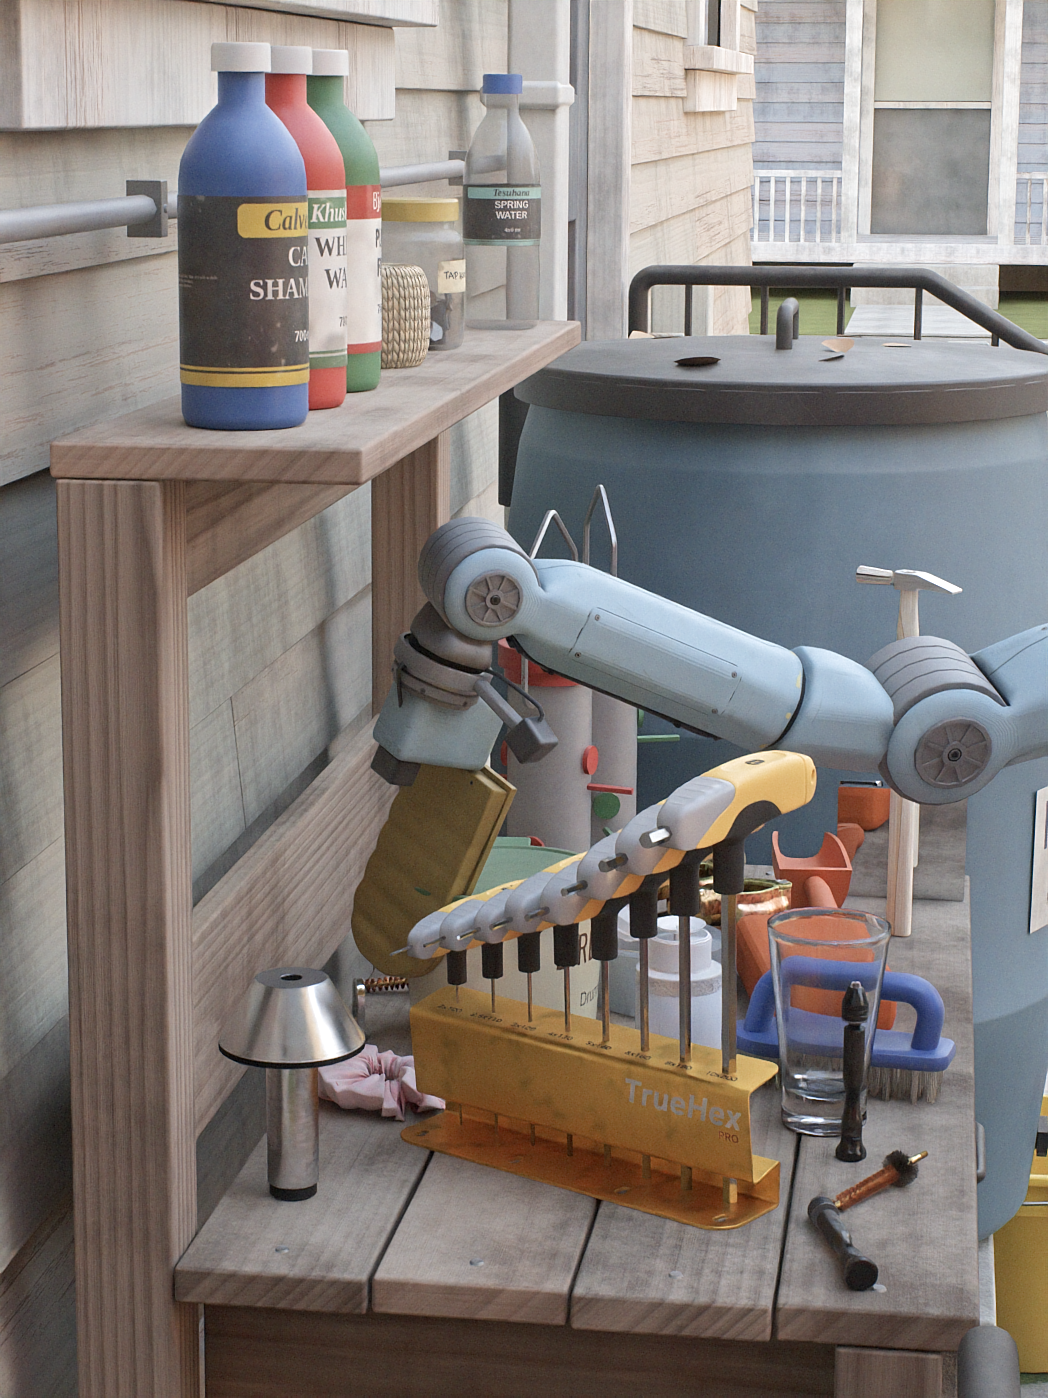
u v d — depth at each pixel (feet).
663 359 8.927
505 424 10.631
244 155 5.345
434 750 6.526
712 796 5.539
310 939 7.235
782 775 5.717
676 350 9.106
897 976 6.459
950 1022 7.017
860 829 8.090
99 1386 5.613
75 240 5.836
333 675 8.545
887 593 8.574
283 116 5.724
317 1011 5.743
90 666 5.343
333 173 5.747
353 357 6.137
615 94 14.813
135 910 5.418
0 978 5.558
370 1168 6.040
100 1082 5.494
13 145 5.488
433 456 8.182
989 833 8.836
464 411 6.281
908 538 8.581
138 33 5.983
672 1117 5.828
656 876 5.787
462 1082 6.174
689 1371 5.636
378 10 7.862
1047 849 9.088
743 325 25.573
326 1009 5.758
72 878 5.426
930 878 8.082
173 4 6.243
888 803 8.063
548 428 9.038
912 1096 6.428
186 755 5.518
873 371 8.660
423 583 6.480
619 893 5.699
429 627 6.448
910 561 8.588
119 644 5.326
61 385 5.806
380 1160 6.086
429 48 9.737
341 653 8.669
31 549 5.671
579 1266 5.618
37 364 5.664
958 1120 6.340
